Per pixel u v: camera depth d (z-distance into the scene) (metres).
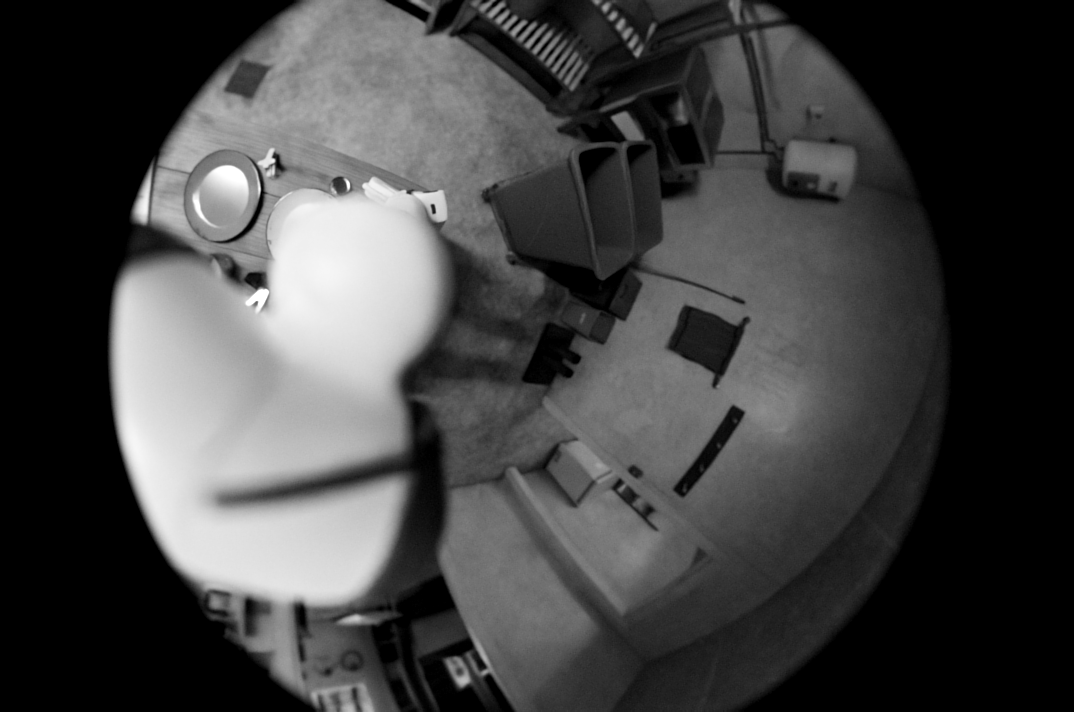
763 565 0.638
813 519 0.536
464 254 1.307
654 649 0.794
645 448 1.488
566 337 2.126
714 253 1.311
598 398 1.897
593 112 0.924
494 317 1.633
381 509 0.060
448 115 0.844
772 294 0.987
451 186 1.070
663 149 0.973
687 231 1.486
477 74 0.769
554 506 2.501
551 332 1.983
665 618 0.888
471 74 0.755
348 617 0.867
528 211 0.942
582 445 3.167
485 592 1.230
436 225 0.435
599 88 1.067
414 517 0.069
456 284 1.365
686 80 0.511
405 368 0.101
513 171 1.213
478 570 1.404
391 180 0.419
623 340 1.820
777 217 0.937
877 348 0.450
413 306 0.084
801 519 0.590
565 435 3.084
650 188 0.843
